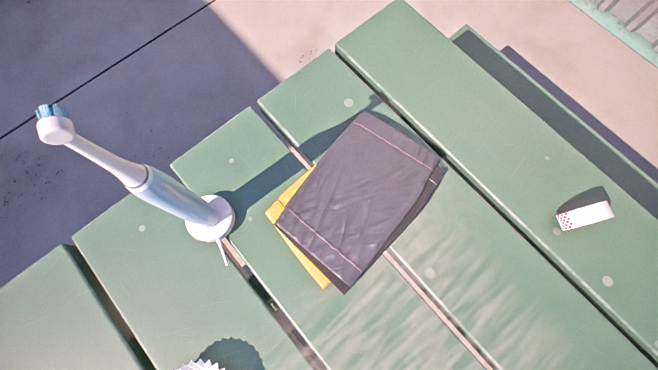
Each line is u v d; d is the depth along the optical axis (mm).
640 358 389
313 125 473
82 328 399
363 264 397
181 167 456
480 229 431
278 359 389
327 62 502
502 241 427
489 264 419
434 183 431
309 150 462
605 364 387
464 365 387
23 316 403
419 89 489
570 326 399
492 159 458
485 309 404
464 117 476
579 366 387
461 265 419
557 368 386
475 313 403
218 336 396
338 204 419
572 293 409
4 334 397
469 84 491
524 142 465
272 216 427
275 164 457
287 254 423
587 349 392
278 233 430
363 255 400
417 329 398
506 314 403
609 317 416
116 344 394
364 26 520
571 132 786
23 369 386
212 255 423
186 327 399
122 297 409
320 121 475
